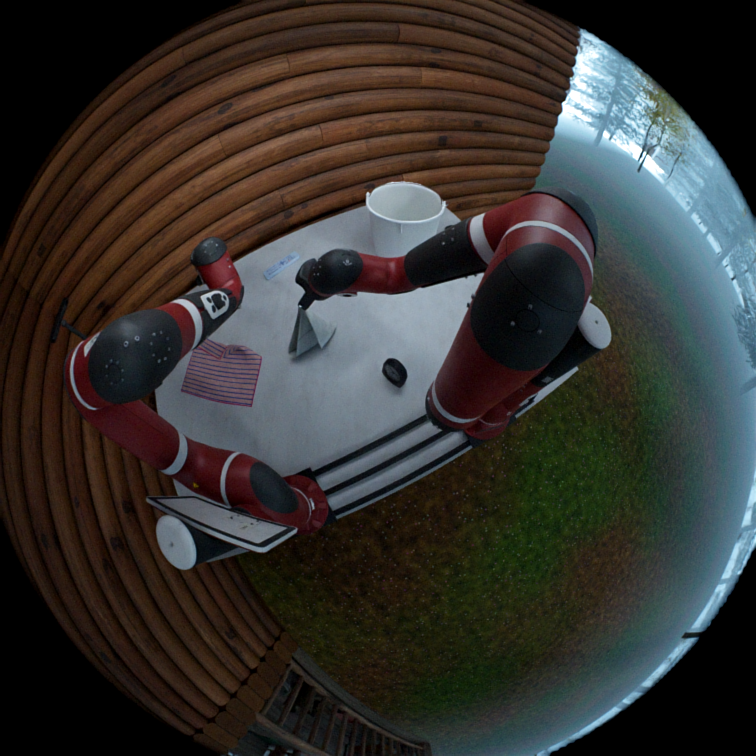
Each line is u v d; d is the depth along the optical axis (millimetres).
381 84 607
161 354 229
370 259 514
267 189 947
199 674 347
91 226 410
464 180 1437
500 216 279
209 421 916
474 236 327
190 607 702
